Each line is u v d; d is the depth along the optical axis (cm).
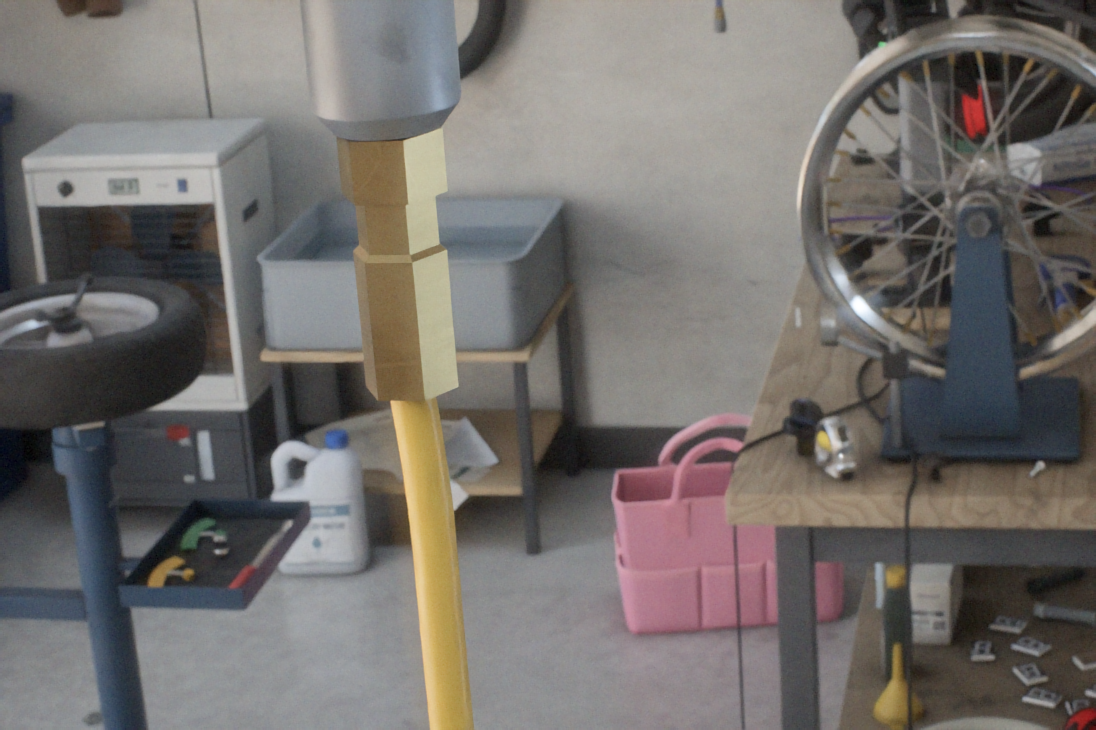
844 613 448.2
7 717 430.9
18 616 374.3
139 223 500.1
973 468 279.4
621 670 432.4
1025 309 334.1
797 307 342.2
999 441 282.6
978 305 278.6
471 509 510.6
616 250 510.1
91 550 365.5
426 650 41.5
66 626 467.4
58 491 537.9
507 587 470.8
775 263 503.7
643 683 426.8
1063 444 280.2
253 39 510.9
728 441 440.7
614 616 454.5
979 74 436.6
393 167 38.1
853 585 459.9
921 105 326.9
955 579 391.4
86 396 339.6
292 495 478.0
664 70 494.6
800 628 286.7
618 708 418.3
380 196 38.3
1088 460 279.1
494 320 469.8
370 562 487.3
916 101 326.5
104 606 368.6
